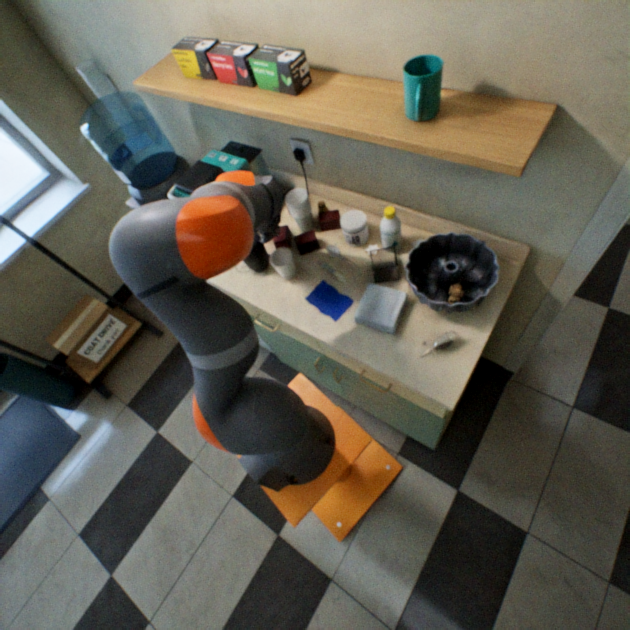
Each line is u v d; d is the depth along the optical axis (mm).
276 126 1233
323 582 1532
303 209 1211
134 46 1306
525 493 1552
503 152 673
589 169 780
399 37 776
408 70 728
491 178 934
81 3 1274
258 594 1555
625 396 1663
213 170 1142
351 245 1240
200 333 603
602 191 802
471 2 657
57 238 2046
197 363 639
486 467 1630
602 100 668
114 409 2149
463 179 985
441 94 797
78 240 2145
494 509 1545
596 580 1370
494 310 1035
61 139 1879
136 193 1565
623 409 1638
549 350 1833
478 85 766
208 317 605
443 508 1583
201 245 514
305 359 1543
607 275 1971
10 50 1587
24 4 1481
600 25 587
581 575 1386
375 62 851
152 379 2203
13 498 1984
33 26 1588
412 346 1029
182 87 1053
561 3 592
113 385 2236
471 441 1696
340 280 1190
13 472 2063
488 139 698
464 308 990
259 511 1720
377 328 1068
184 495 1823
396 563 1517
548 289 1144
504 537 1491
